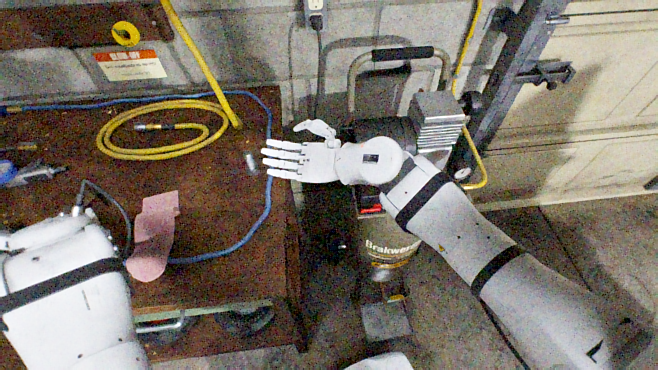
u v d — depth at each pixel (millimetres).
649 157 1533
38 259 301
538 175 1542
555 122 1242
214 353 1171
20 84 876
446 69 835
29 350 264
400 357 970
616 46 988
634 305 1425
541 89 1094
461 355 1306
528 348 336
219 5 775
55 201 697
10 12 714
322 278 1507
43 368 258
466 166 776
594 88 1120
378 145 486
